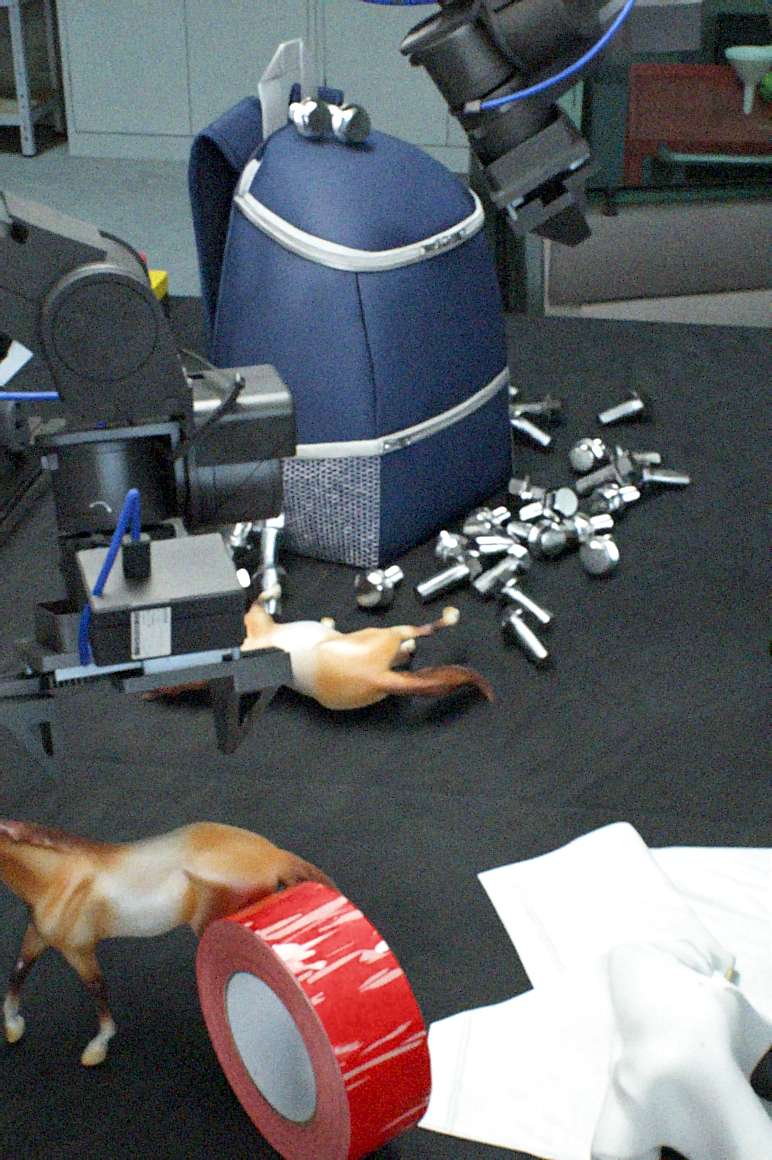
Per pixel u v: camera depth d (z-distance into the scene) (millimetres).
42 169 6052
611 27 1056
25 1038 927
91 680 875
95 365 795
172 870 863
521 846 1077
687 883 1041
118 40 5986
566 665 1272
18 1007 919
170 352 802
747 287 2252
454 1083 894
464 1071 901
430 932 1004
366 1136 793
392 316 1337
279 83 1384
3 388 1457
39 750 848
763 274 2245
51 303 776
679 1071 792
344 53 5883
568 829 1093
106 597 727
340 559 1409
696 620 1331
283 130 1392
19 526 1478
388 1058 787
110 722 1204
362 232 1320
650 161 5817
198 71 5992
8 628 1321
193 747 1176
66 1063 910
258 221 1343
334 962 792
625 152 3711
